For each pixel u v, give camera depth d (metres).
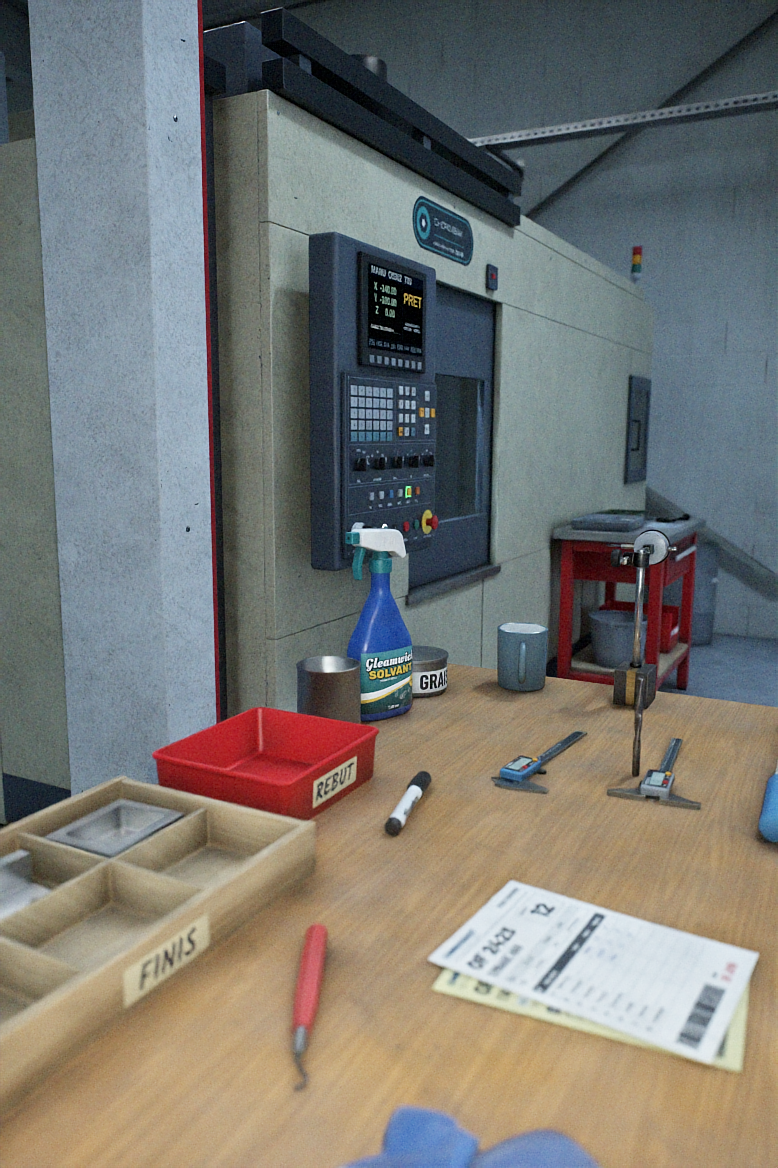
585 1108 0.549
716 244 5.689
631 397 5.074
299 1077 0.574
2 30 6.947
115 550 1.895
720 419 5.824
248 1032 0.616
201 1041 0.607
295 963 0.697
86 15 1.733
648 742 1.199
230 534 2.236
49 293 1.880
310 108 2.141
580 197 6.039
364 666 1.259
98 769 2.014
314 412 2.143
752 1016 0.636
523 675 1.384
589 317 4.307
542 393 3.802
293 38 2.031
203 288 1.879
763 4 5.384
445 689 1.423
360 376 2.171
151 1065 0.584
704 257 5.733
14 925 0.683
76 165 1.797
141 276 1.760
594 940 0.725
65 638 2.004
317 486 2.168
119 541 1.886
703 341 5.806
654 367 5.970
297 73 2.055
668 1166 0.506
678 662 4.422
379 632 1.267
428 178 2.727
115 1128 0.531
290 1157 0.510
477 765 1.113
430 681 1.392
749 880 0.830
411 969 0.690
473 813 0.973
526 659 1.415
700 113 5.124
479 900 0.792
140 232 1.746
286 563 2.231
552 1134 0.524
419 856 0.873
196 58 1.805
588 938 0.728
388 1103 0.552
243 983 0.671
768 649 5.572
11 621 2.663
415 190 2.662
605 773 1.089
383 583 1.272
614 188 5.931
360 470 2.191
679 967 0.689
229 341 2.156
